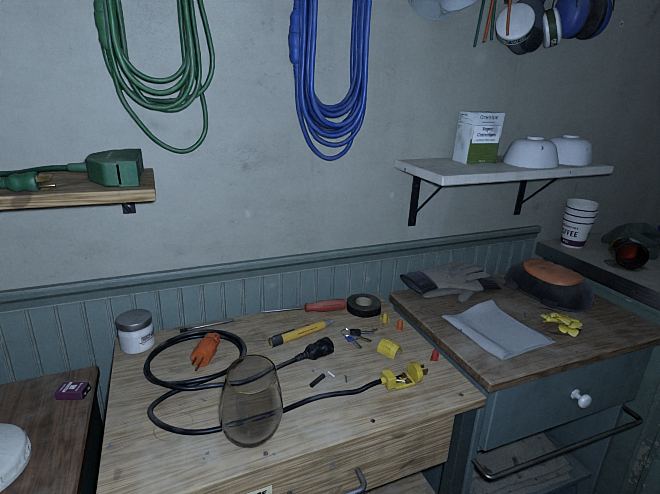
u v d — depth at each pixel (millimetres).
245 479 562
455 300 1025
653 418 1061
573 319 934
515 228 1213
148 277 841
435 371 768
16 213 732
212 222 868
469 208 1127
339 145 854
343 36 840
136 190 636
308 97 787
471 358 809
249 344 823
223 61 772
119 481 542
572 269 1171
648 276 1060
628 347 880
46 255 772
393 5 858
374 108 919
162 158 789
